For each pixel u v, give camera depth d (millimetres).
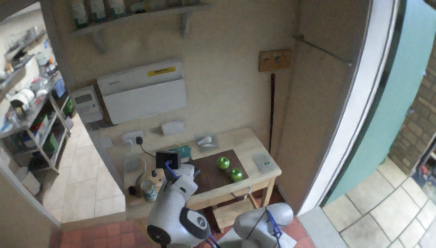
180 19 998
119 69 1043
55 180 2257
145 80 1073
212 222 1874
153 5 822
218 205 2020
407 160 1986
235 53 1224
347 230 1647
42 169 2180
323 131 1275
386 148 1812
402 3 686
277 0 1086
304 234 1694
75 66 935
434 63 1359
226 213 1727
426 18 816
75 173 2367
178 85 1111
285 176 1927
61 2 715
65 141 2893
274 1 1085
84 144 2821
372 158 1714
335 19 920
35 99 2262
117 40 948
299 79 1394
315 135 1367
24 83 2432
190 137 1507
